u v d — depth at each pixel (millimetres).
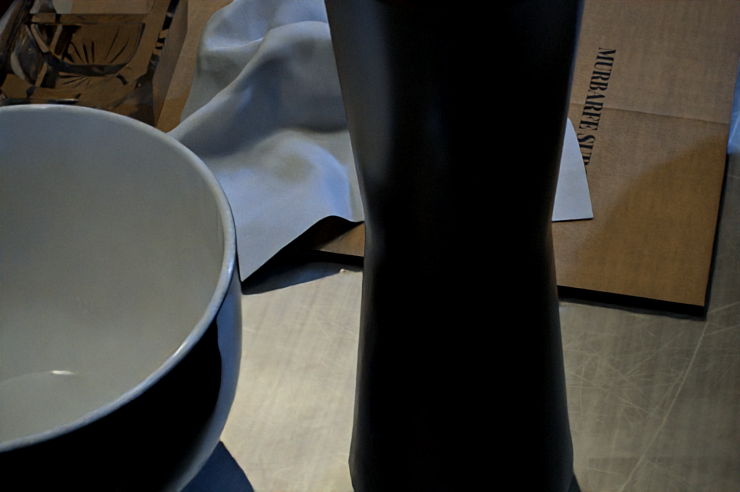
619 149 509
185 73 549
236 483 424
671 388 441
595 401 439
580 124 519
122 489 361
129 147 419
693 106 524
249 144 514
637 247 477
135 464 359
